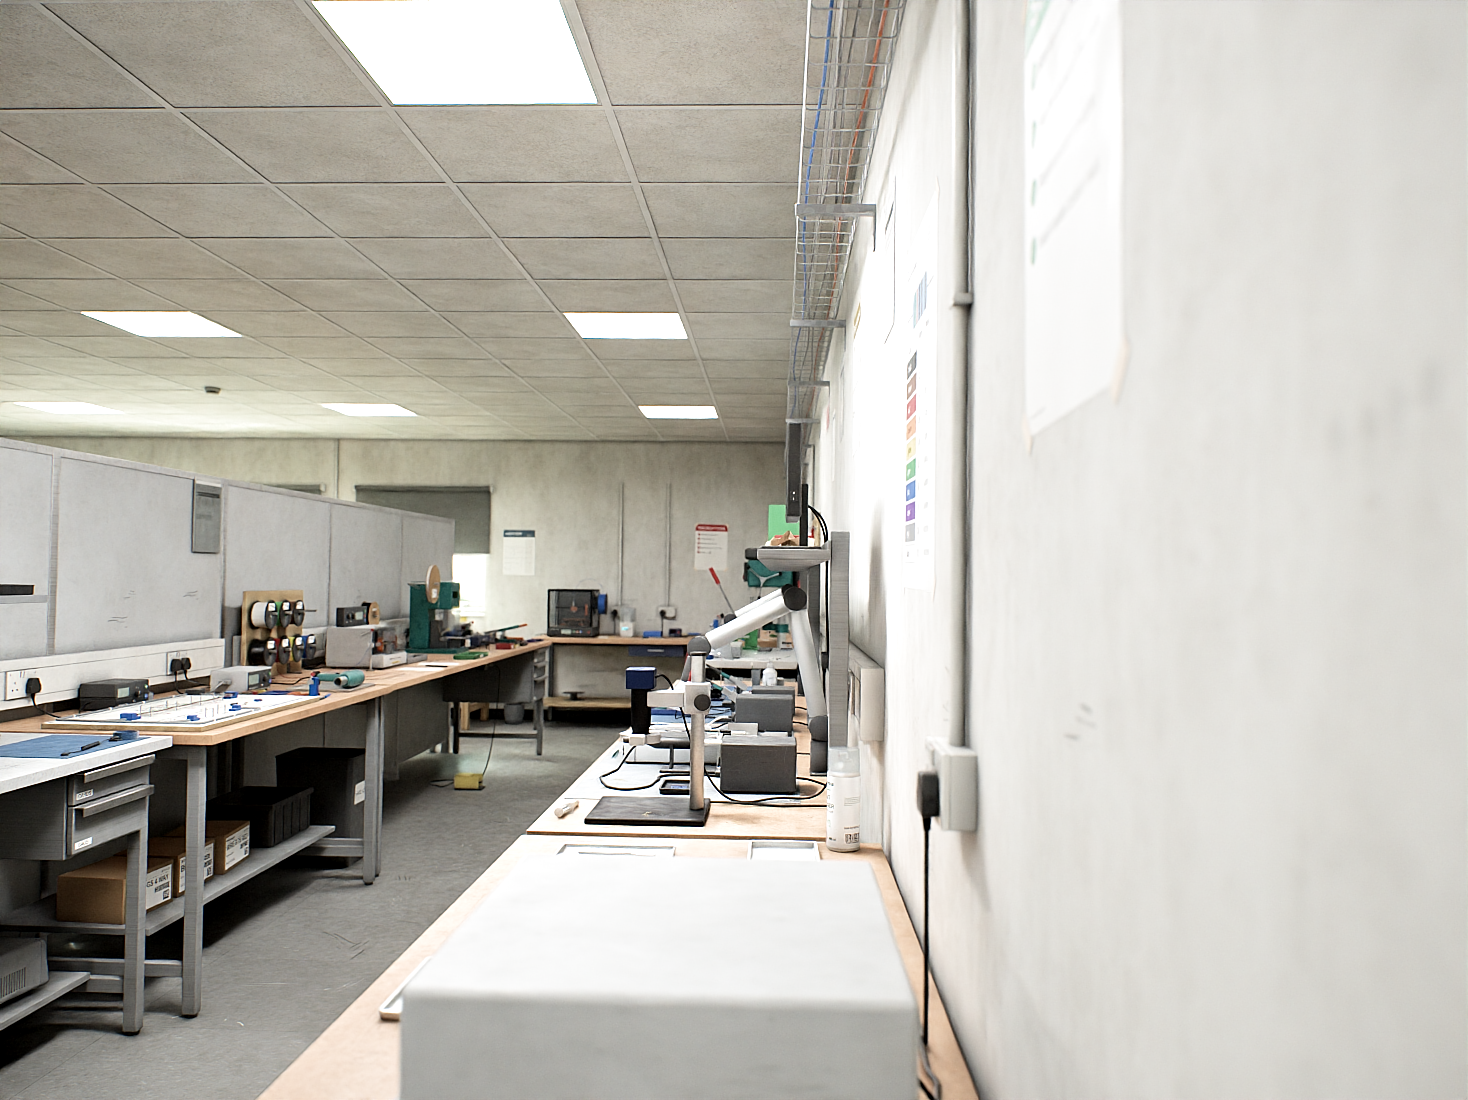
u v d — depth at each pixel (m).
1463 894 0.374
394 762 7.417
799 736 3.917
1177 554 0.648
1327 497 0.471
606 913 1.028
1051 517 0.950
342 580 6.471
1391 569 0.421
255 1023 3.386
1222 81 0.589
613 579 10.631
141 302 5.406
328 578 6.259
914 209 1.967
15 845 2.935
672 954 0.919
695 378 7.273
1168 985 0.653
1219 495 0.587
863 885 1.134
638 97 3.025
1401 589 0.414
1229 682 0.571
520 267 4.703
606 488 10.659
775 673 5.462
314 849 4.927
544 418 9.233
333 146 3.399
